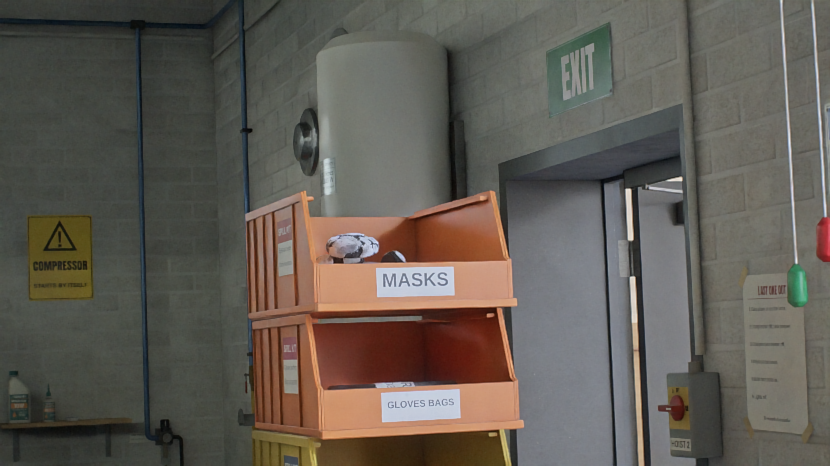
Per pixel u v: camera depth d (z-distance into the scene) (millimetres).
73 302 7375
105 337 7410
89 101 7481
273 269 2487
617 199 4331
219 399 7563
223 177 7511
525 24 4101
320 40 5915
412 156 4397
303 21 6139
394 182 4376
